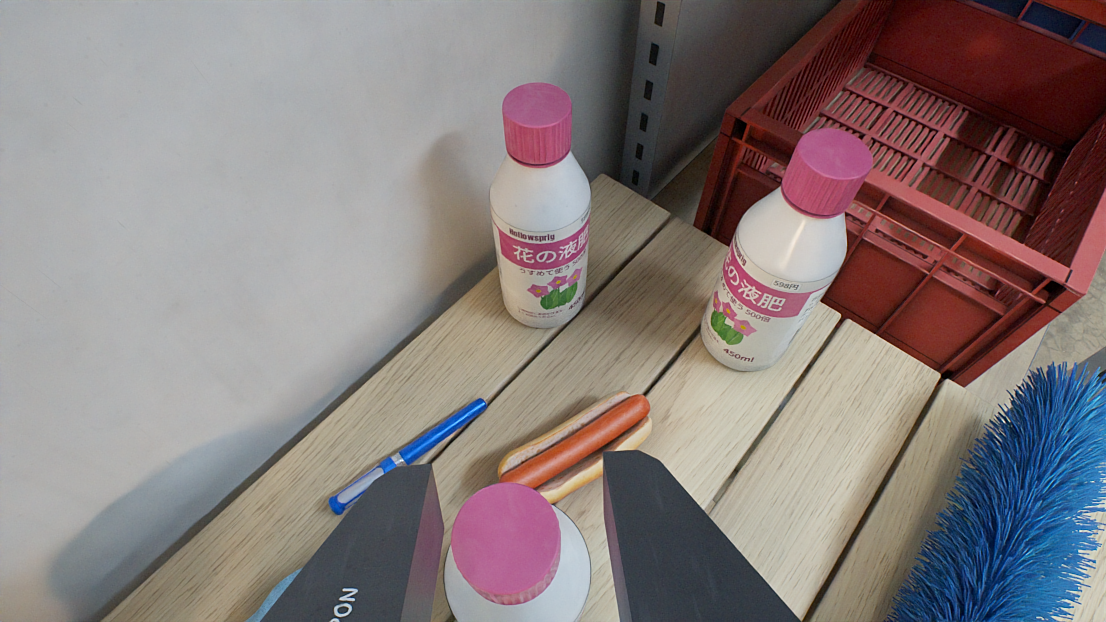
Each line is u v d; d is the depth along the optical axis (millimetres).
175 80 270
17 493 324
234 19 276
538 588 238
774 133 563
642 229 585
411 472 162
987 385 643
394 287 495
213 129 298
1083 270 477
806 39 641
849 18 698
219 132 301
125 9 239
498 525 233
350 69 342
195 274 338
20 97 228
